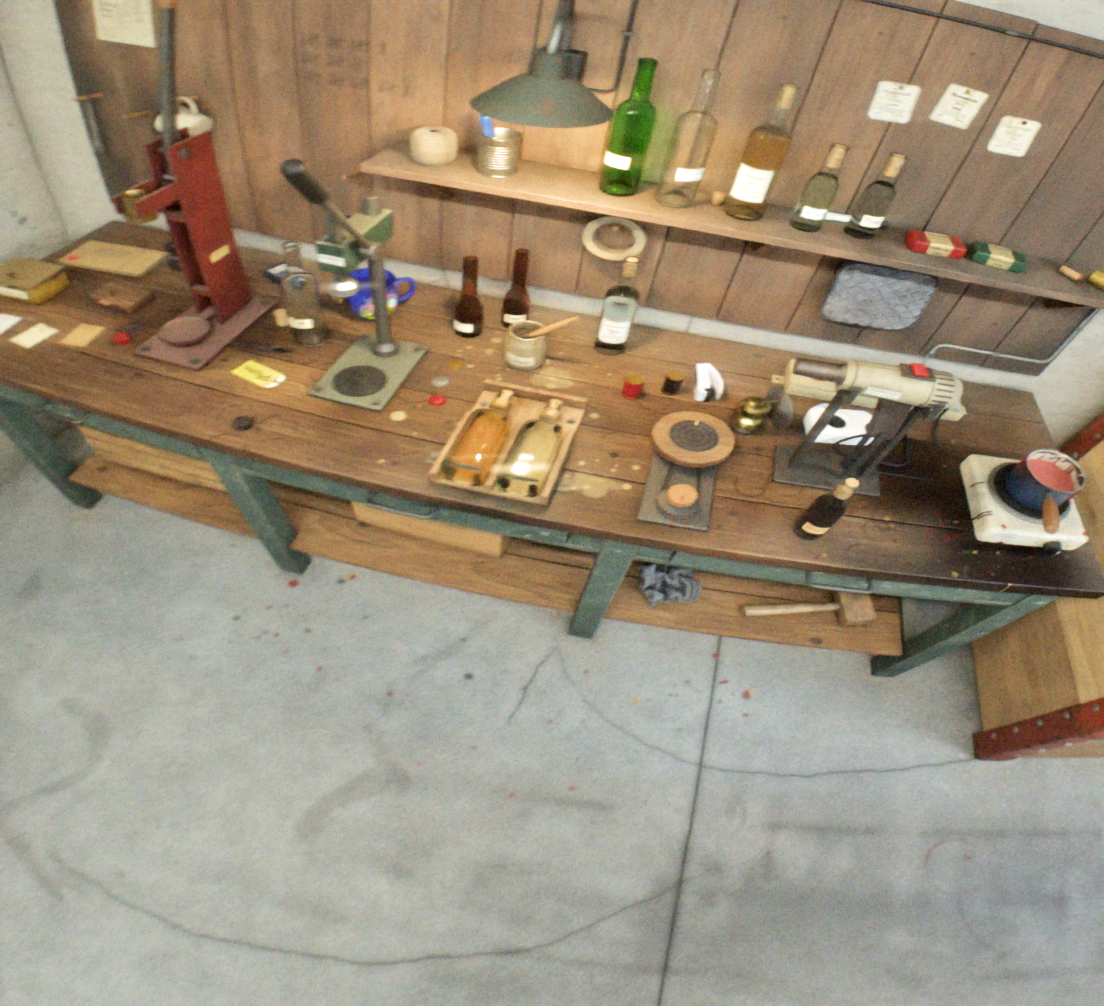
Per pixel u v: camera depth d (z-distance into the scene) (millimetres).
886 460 1207
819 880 1007
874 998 770
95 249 1346
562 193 1096
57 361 1047
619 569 1151
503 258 1370
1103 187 1077
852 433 1214
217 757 1049
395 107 1156
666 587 1475
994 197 1124
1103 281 1098
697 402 1279
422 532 1471
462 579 1418
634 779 1186
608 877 978
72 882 731
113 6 1060
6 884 683
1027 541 1021
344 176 1196
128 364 1084
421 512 1100
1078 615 1242
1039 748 1169
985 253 1102
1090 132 1013
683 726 1319
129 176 1352
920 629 1638
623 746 1255
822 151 1113
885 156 1102
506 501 995
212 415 1026
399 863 937
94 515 1497
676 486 1017
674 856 1034
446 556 1466
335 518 1498
